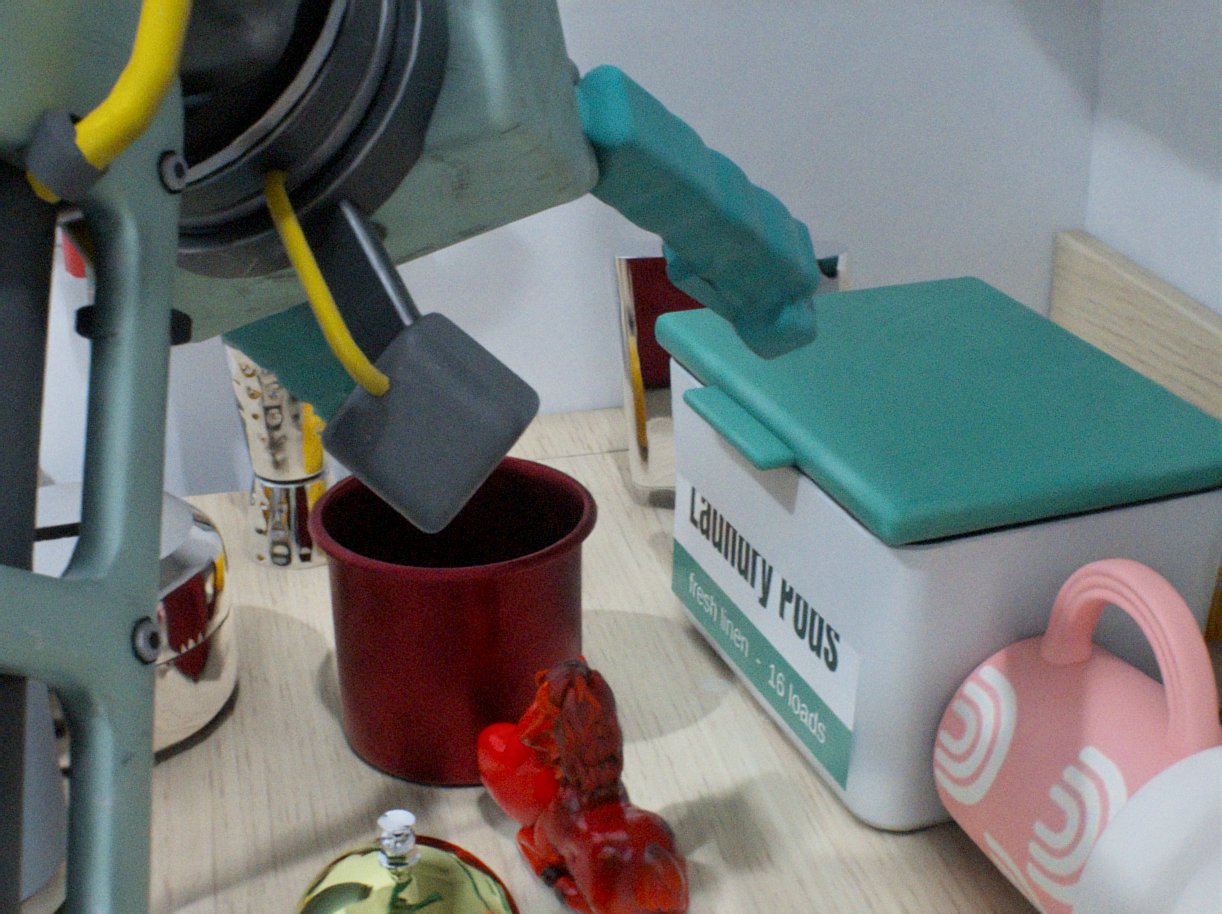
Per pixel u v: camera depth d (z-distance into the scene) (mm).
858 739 546
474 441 278
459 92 302
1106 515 526
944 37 841
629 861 503
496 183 316
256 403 698
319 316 272
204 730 614
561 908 525
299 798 577
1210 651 653
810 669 567
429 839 462
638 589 704
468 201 320
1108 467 522
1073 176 884
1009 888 529
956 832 556
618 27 805
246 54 269
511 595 557
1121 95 846
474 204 321
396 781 586
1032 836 478
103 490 227
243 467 844
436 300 835
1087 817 460
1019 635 533
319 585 710
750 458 550
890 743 537
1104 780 463
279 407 697
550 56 323
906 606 516
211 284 331
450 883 446
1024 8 845
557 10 337
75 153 215
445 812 570
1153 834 434
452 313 839
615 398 874
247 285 333
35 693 489
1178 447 534
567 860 524
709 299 398
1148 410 560
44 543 592
